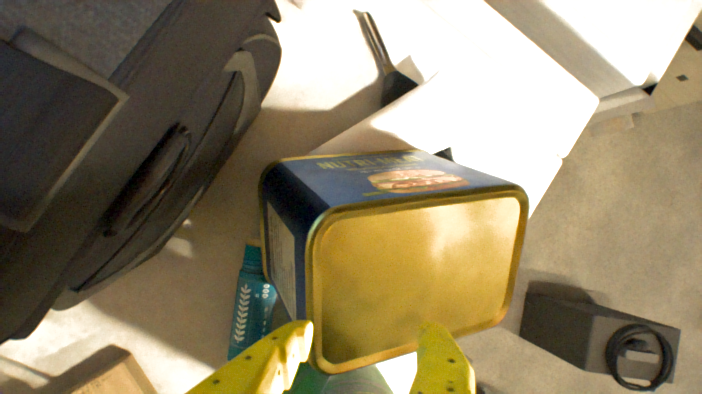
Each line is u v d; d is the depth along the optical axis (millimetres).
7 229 87
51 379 238
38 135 82
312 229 144
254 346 98
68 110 83
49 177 85
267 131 263
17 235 89
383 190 163
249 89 182
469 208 173
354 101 274
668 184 1453
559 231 1366
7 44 86
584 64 363
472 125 290
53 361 238
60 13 88
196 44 105
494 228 184
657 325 1083
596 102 338
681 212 1463
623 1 343
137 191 122
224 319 257
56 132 83
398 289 172
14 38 86
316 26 269
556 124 304
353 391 174
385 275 166
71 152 86
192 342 253
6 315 103
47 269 107
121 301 245
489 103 293
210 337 255
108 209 124
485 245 185
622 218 1415
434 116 251
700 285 1477
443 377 82
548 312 1214
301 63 267
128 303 246
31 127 82
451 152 280
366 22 270
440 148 261
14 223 85
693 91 1206
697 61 1115
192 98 130
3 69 80
